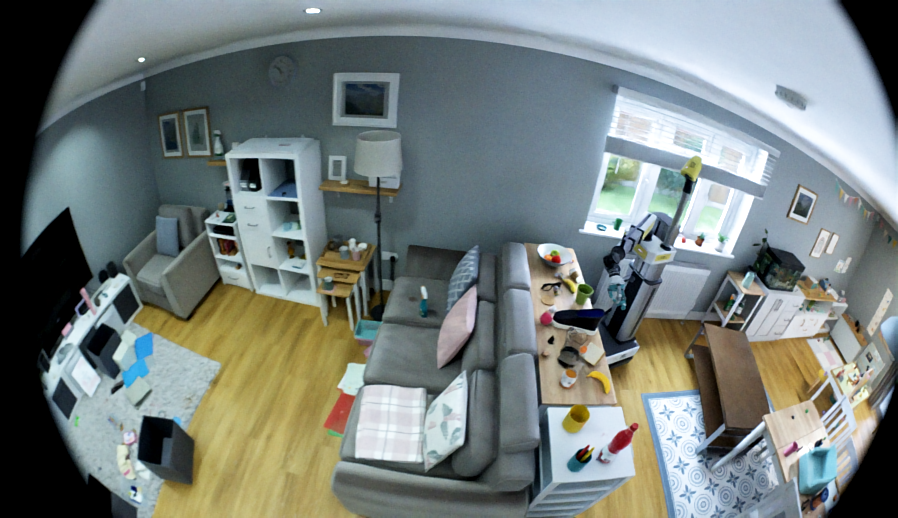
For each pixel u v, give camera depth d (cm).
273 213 261.2
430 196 280.7
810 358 270.2
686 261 296.8
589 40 148.2
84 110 132.7
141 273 226.0
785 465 103.6
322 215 288.0
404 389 189.6
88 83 76.8
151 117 237.2
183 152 261.3
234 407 194.1
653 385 258.1
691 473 178.8
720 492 157.3
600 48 179.6
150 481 110.2
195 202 294.9
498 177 268.3
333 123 247.5
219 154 256.3
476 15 126.8
